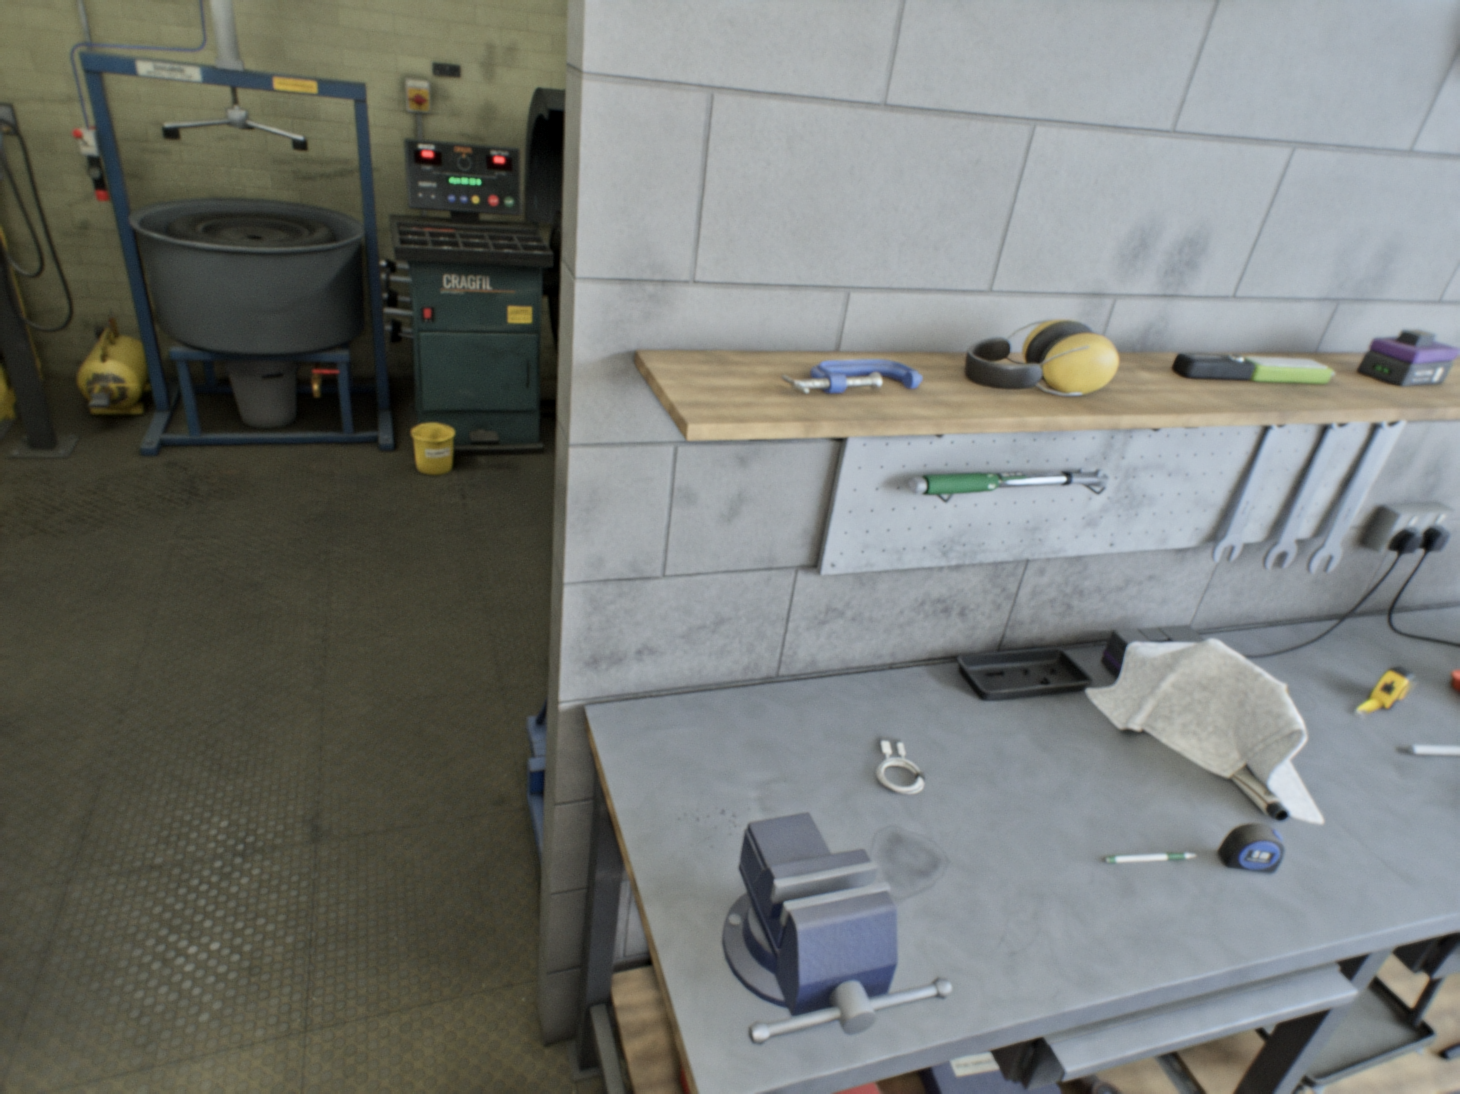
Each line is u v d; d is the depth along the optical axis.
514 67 4.351
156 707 2.657
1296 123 1.382
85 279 4.258
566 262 1.214
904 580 1.604
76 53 3.860
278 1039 1.905
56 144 3.986
